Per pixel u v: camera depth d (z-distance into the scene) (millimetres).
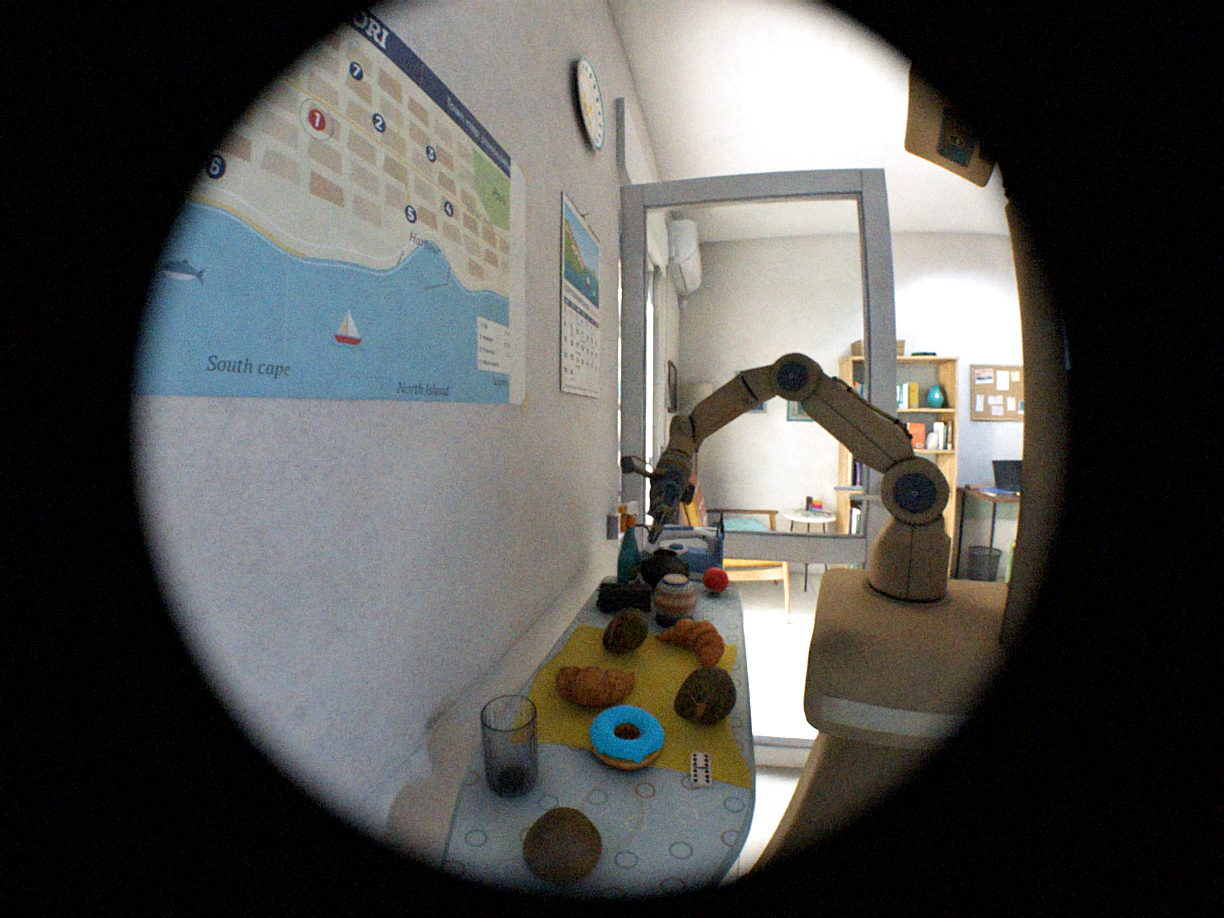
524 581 748
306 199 324
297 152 308
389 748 411
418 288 473
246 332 283
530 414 768
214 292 256
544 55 790
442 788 492
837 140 2028
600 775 468
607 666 710
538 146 782
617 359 1423
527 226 747
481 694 600
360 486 397
